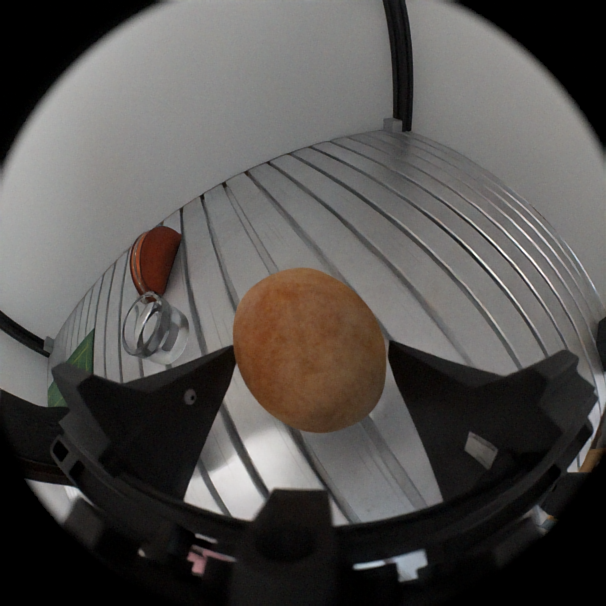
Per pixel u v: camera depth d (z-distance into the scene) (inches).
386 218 9.45
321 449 5.12
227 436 5.65
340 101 11.88
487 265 6.86
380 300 7.09
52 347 10.38
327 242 8.78
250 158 13.52
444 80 7.24
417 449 4.53
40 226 5.00
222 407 6.46
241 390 6.39
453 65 5.11
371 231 8.70
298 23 4.40
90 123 3.78
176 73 5.09
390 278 7.43
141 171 9.39
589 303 3.75
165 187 11.55
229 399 6.29
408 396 2.91
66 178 5.05
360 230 8.82
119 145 6.78
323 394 2.79
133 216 11.45
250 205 11.32
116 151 6.94
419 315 6.55
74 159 4.68
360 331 3.14
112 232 11.00
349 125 14.29
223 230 10.62
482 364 5.21
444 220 8.42
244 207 11.34
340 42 6.55
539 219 7.47
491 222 7.94
